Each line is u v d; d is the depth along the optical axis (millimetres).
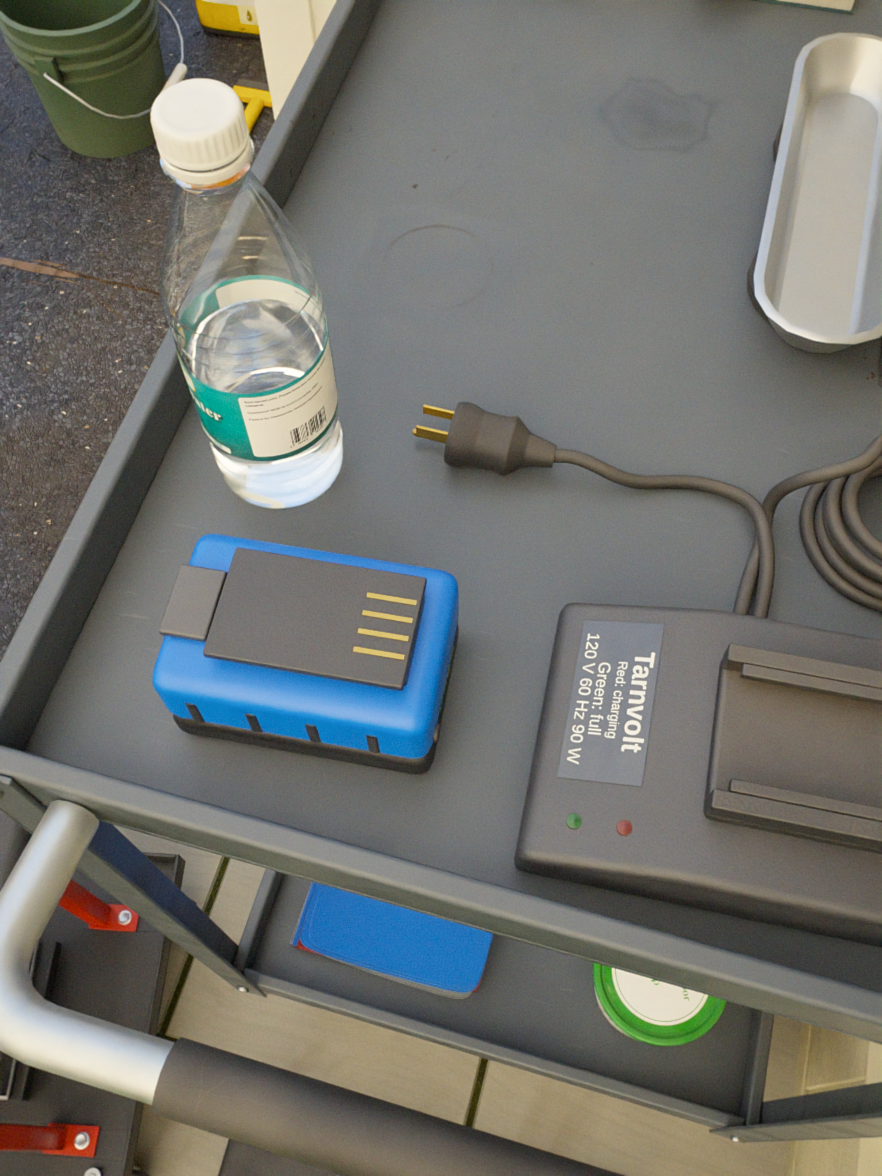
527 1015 998
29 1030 389
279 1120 373
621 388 568
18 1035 389
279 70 1567
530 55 690
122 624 509
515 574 518
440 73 683
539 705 487
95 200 1749
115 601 514
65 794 438
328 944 1013
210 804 434
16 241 1710
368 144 655
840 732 416
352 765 476
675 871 405
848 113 649
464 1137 373
